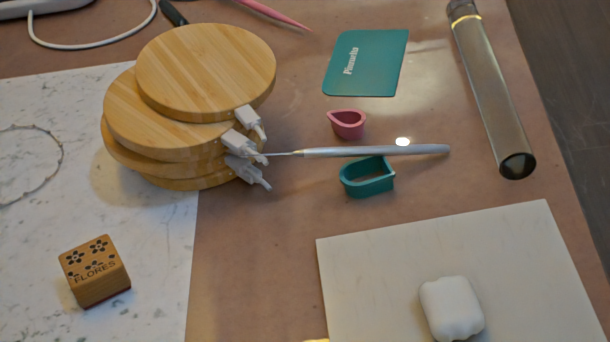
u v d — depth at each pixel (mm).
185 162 592
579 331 475
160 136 577
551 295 496
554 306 490
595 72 1819
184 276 556
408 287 515
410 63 691
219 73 608
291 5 781
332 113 635
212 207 601
